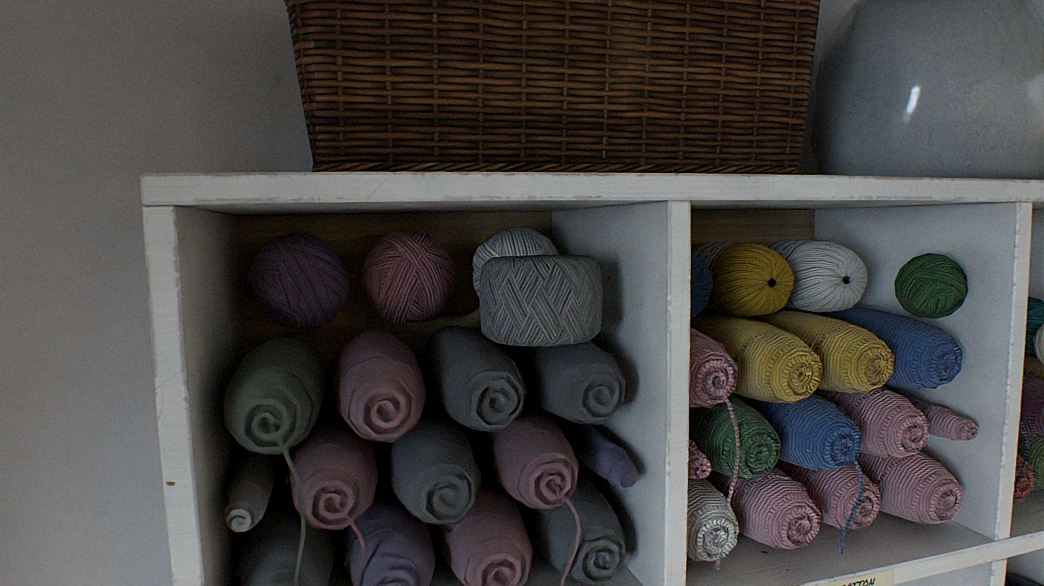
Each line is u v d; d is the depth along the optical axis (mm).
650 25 476
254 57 633
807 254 635
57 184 599
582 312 485
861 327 592
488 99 458
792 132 523
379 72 434
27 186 592
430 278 588
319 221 655
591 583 506
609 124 484
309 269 561
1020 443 665
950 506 590
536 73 464
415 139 450
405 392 468
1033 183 547
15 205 591
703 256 654
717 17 488
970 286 596
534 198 437
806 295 632
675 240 467
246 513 429
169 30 611
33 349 606
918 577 553
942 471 590
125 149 611
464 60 447
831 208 772
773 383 544
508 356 523
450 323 698
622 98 482
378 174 410
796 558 565
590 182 445
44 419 613
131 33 603
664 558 490
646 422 512
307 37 421
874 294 711
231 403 435
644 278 505
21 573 619
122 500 638
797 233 796
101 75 600
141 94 610
